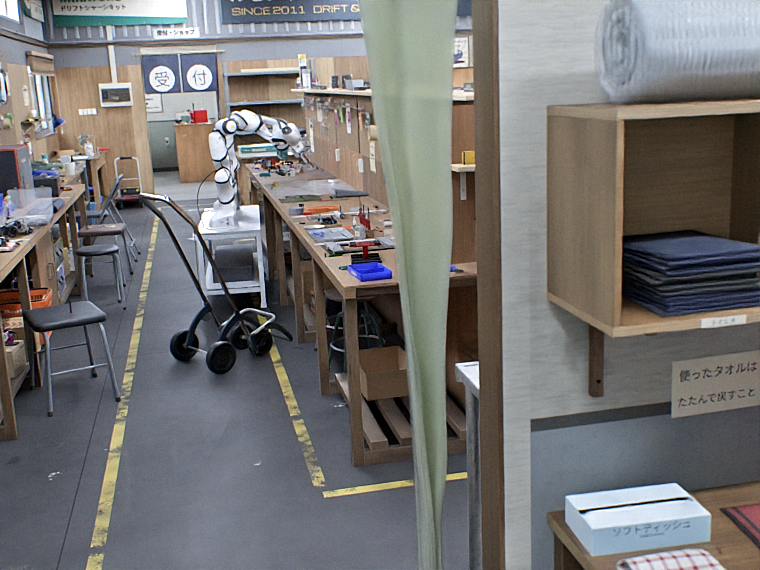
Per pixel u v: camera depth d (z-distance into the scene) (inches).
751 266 53.76
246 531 122.92
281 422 161.55
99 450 152.68
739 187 60.77
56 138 451.96
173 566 114.80
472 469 88.80
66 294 253.44
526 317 60.94
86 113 457.64
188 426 161.63
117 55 455.64
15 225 194.41
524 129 58.01
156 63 458.83
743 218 60.65
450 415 150.78
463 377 85.88
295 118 481.78
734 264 53.76
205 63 463.99
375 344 206.04
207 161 563.15
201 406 171.37
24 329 183.61
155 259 318.88
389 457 142.46
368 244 149.88
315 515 126.55
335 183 263.74
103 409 172.10
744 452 67.24
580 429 63.75
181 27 459.34
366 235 171.90
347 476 138.48
